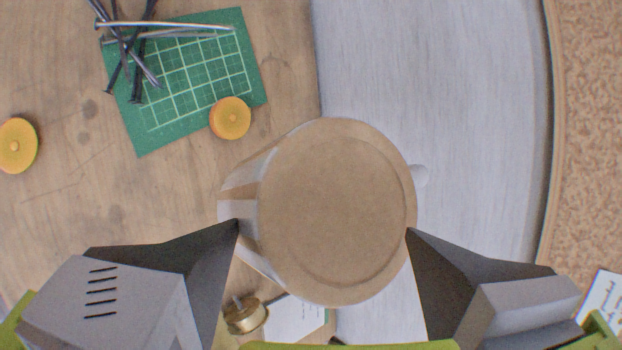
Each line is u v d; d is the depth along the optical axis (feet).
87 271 0.198
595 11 0.479
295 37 1.293
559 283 0.208
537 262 0.863
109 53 0.744
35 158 0.623
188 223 1.058
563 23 0.599
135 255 0.241
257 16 1.128
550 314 0.193
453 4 0.891
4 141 0.515
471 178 1.053
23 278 0.608
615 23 0.427
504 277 0.237
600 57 0.536
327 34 1.350
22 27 0.491
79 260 0.208
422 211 1.253
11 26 0.452
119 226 0.866
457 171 1.089
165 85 0.908
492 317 0.190
